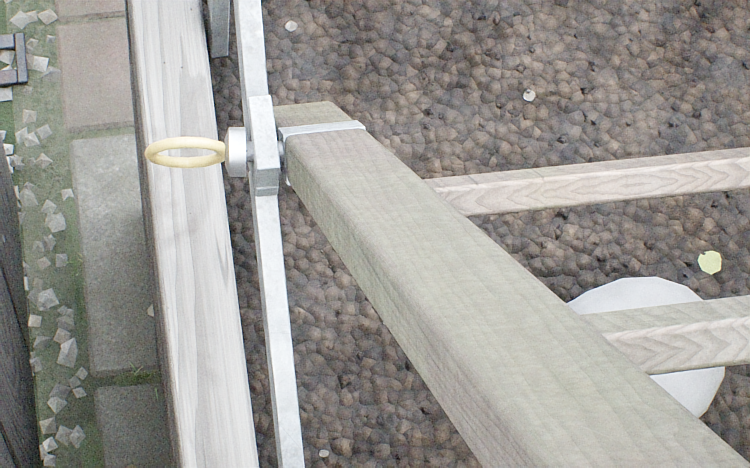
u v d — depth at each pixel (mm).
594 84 1112
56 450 1546
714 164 695
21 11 1670
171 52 1061
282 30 1112
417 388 1048
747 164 697
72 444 1541
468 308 469
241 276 1061
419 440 1036
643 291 1011
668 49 1123
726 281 1078
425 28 1117
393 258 538
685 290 1023
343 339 1056
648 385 388
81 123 1633
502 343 432
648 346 456
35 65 1652
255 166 821
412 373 1051
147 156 830
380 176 686
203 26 1069
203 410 996
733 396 1058
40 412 1556
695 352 458
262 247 851
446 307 472
